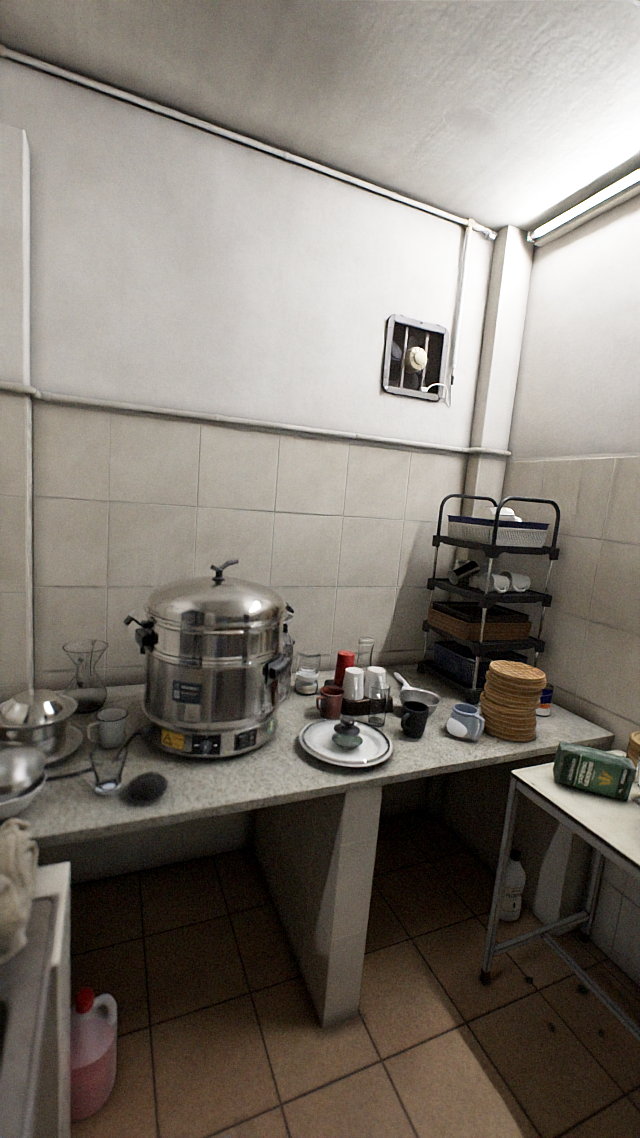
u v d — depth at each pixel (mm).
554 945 1584
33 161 1415
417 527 2142
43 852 1752
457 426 2142
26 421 1429
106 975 1489
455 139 1548
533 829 1858
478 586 1984
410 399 2029
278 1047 1332
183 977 1503
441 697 1887
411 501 2108
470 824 2181
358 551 2048
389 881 1956
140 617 1747
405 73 1323
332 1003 1385
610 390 1726
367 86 1375
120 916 1698
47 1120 820
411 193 1839
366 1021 1417
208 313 1670
